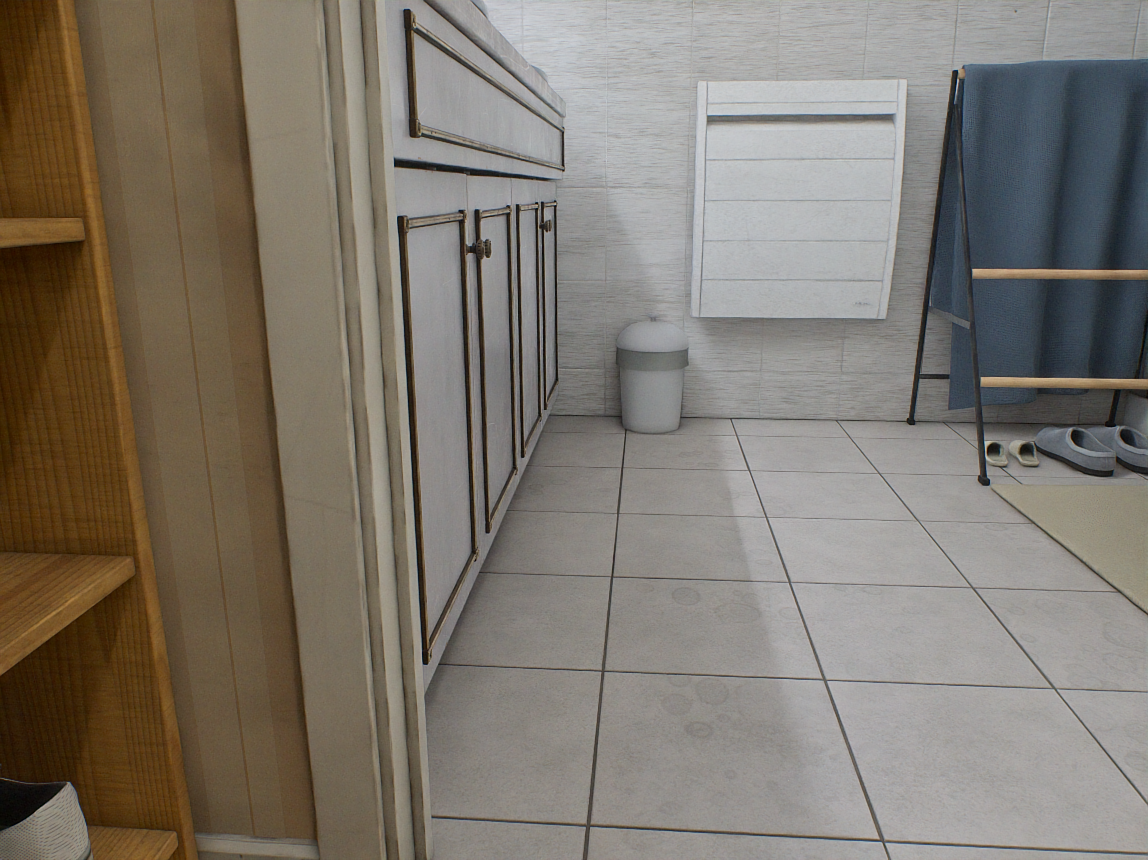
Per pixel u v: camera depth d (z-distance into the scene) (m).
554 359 2.254
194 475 0.688
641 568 1.497
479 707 1.095
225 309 0.649
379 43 0.634
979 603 1.364
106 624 0.694
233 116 0.611
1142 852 0.848
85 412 0.646
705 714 1.078
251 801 0.769
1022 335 2.190
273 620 0.717
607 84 2.272
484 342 1.270
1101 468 1.955
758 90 2.165
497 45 1.190
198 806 0.775
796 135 2.170
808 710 1.085
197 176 0.624
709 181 2.205
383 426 0.702
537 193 1.845
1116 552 1.532
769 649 1.230
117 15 0.599
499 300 1.393
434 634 0.981
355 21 0.616
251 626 0.720
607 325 2.443
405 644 0.763
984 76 2.076
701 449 2.184
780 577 1.460
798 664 1.191
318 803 0.749
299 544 0.684
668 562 1.521
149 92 0.611
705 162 2.209
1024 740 1.023
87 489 0.663
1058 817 0.896
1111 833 0.872
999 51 2.173
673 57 2.241
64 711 0.720
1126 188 2.123
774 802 0.922
